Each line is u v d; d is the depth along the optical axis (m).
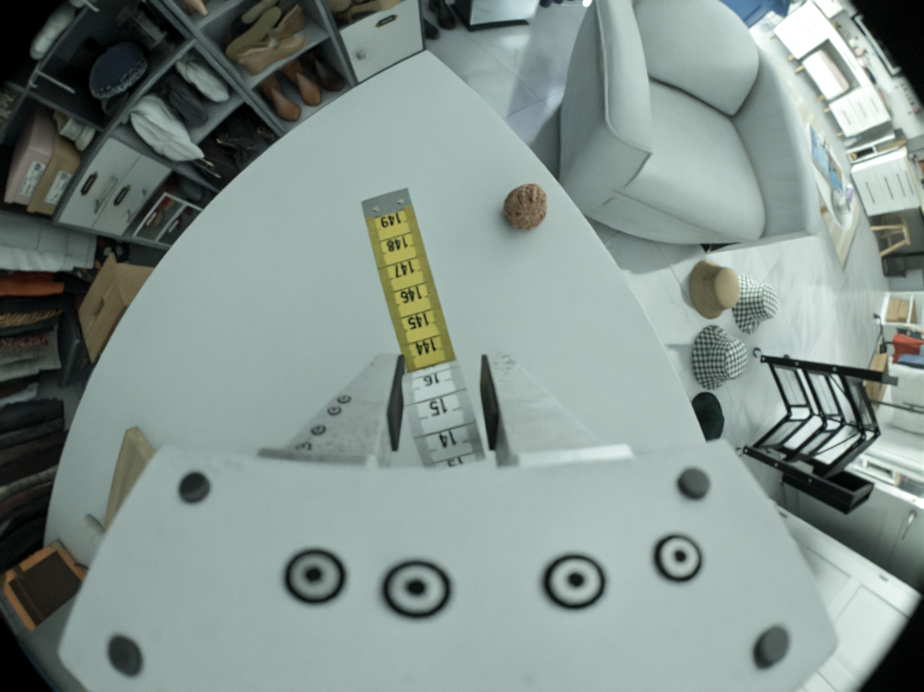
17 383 0.509
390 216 0.123
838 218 0.588
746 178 0.686
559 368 0.188
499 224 0.182
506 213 0.173
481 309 0.185
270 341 0.185
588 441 0.078
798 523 0.947
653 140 0.681
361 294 0.184
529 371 0.188
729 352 1.020
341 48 0.820
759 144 0.641
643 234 1.052
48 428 0.571
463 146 0.178
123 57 0.284
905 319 0.870
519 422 0.085
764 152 0.631
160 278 0.180
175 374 0.185
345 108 0.174
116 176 0.556
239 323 0.184
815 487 0.662
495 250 0.183
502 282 0.184
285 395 0.187
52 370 0.919
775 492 1.253
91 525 0.132
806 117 1.065
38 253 0.423
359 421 0.084
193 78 0.548
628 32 0.457
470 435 0.100
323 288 0.183
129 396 0.186
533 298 0.185
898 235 0.935
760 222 0.699
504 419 0.086
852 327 1.192
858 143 0.905
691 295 1.154
